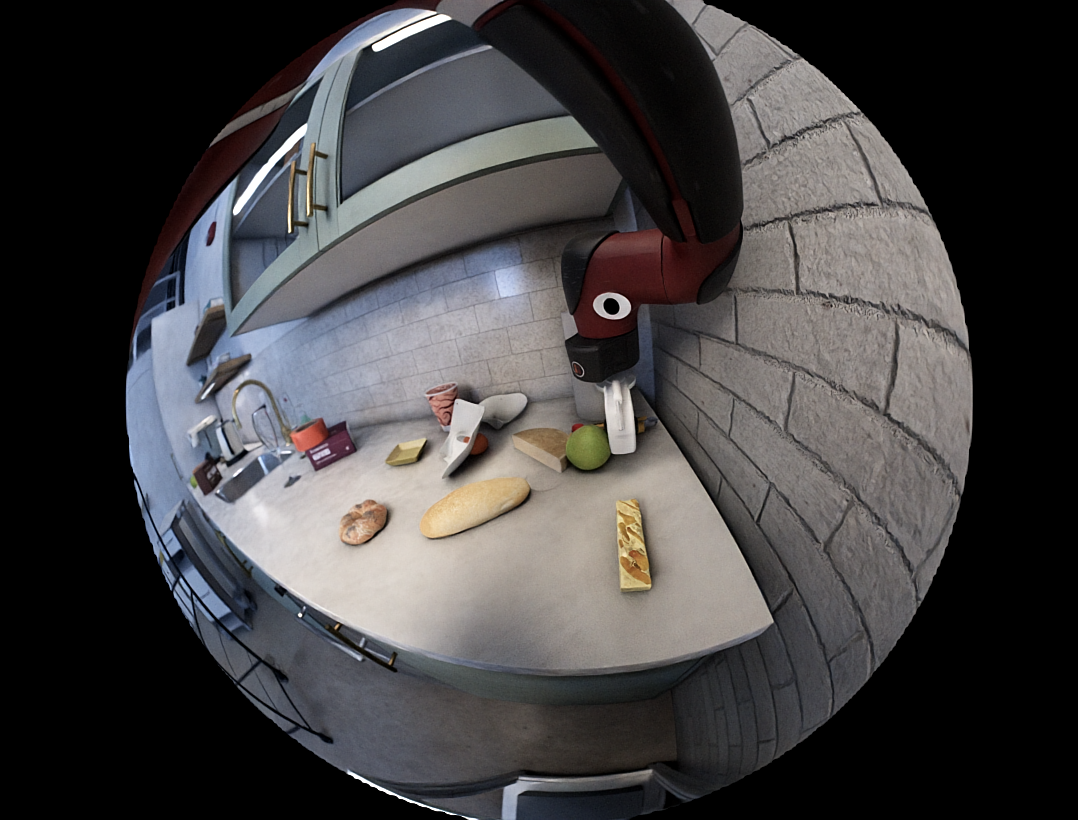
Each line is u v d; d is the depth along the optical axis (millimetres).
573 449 379
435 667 303
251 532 287
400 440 640
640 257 225
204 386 597
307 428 513
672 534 253
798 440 179
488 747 335
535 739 380
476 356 692
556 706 511
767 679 122
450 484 424
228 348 756
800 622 121
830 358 130
